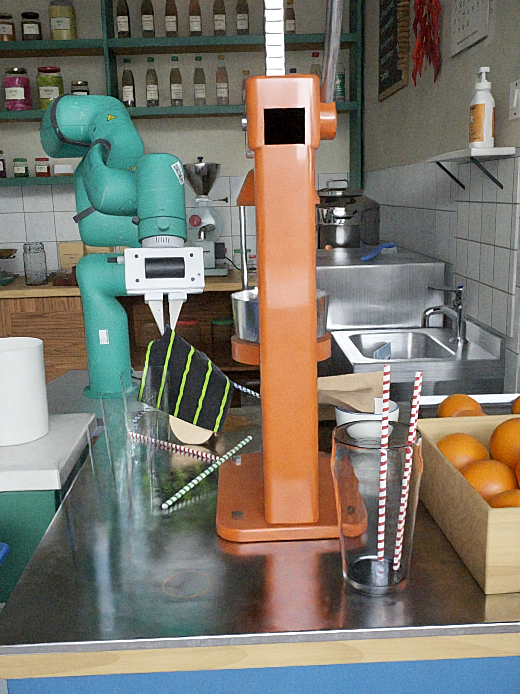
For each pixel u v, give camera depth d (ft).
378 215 9.096
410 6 8.068
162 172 3.561
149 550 2.531
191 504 2.894
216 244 11.401
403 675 2.137
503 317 5.467
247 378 12.650
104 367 5.175
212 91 11.648
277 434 2.497
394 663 2.127
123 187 3.712
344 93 11.126
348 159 11.945
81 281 5.054
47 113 4.340
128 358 5.284
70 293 10.383
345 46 11.309
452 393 5.568
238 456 3.212
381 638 2.053
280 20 2.604
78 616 2.146
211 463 3.325
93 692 2.117
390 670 2.132
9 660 2.057
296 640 2.045
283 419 2.486
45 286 10.630
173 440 3.650
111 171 3.716
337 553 2.471
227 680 2.122
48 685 2.108
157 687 2.120
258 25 11.454
